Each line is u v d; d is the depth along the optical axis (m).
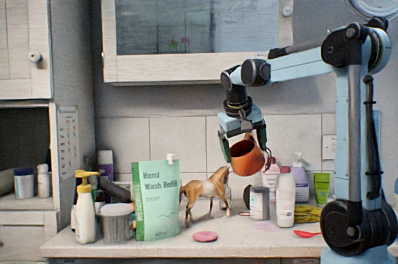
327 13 1.280
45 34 0.969
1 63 0.987
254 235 0.942
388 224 0.504
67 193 1.073
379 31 0.502
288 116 1.301
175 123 1.322
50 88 0.979
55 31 1.011
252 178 1.322
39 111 1.322
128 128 1.333
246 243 0.887
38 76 0.978
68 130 1.086
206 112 1.323
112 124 1.334
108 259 0.913
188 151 1.327
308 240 0.898
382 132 1.297
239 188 1.326
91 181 1.217
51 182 1.177
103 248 0.884
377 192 0.498
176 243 0.897
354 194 0.457
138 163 0.913
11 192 1.169
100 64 1.331
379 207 0.506
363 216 0.492
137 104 1.334
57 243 0.913
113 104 1.338
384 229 0.499
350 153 0.458
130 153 1.338
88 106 1.265
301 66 0.640
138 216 0.914
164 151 1.331
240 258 0.896
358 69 0.449
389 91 1.287
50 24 0.987
